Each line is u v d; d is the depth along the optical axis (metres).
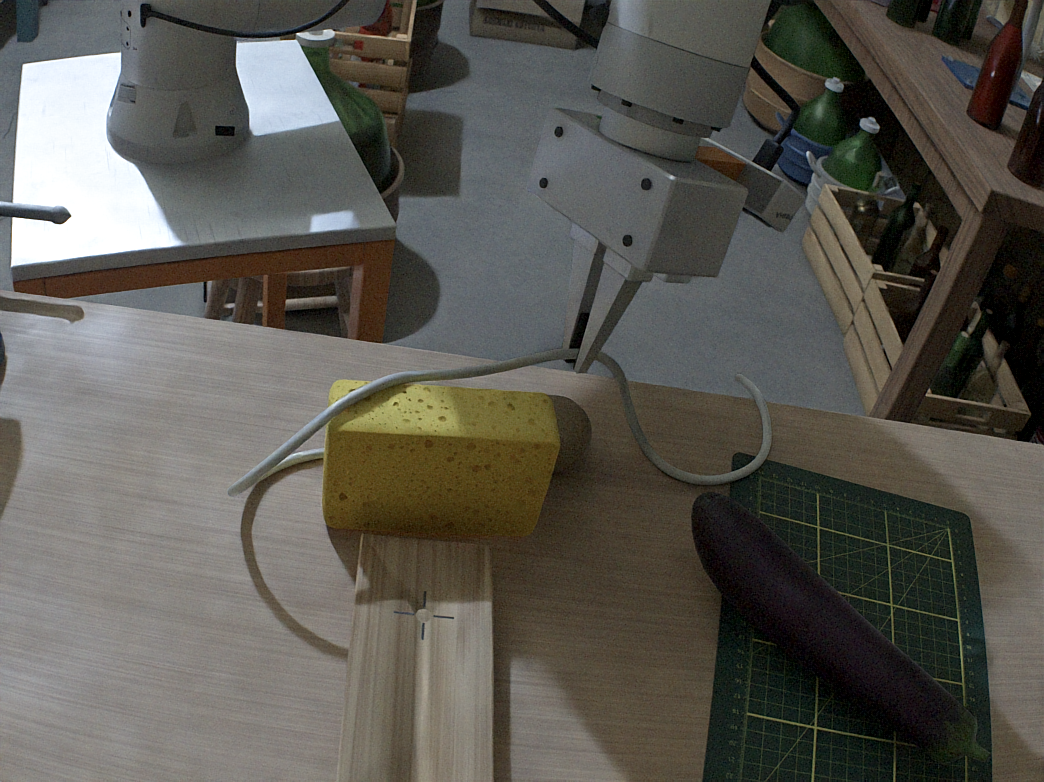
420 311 2.152
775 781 0.466
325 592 0.518
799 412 0.693
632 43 0.475
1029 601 0.586
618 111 0.498
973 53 2.029
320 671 0.481
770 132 3.184
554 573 0.553
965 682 0.526
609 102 0.502
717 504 0.536
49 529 0.513
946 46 2.003
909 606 0.567
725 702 0.500
